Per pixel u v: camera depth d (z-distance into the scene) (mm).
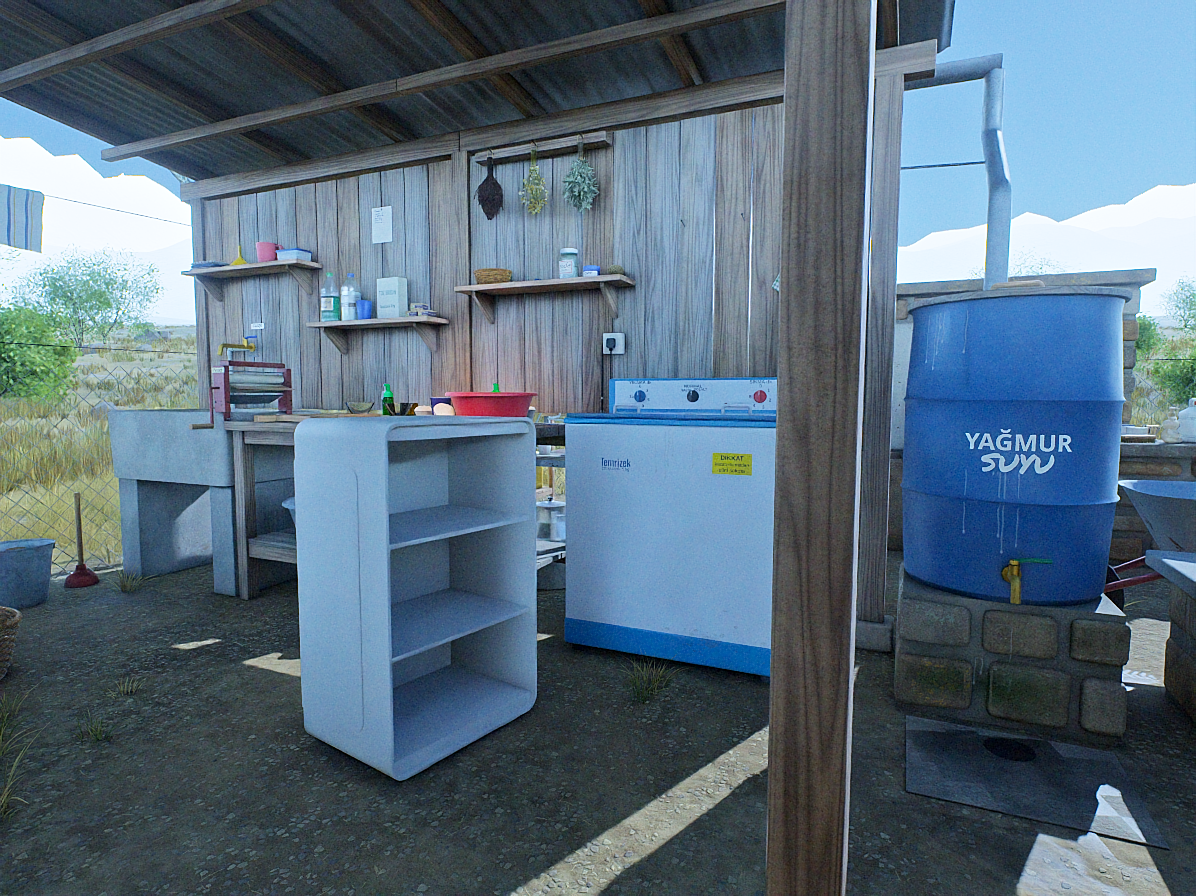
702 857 1379
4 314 16890
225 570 3165
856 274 741
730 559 2215
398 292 3215
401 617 1902
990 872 1338
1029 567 1858
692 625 2286
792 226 765
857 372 749
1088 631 1816
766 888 835
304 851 1394
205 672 2292
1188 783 1649
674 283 2758
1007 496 1858
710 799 1578
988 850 1403
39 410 15104
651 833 1455
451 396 2611
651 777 1668
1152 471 3673
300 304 3612
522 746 1814
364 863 1359
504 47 2624
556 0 2340
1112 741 1826
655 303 2798
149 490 3453
